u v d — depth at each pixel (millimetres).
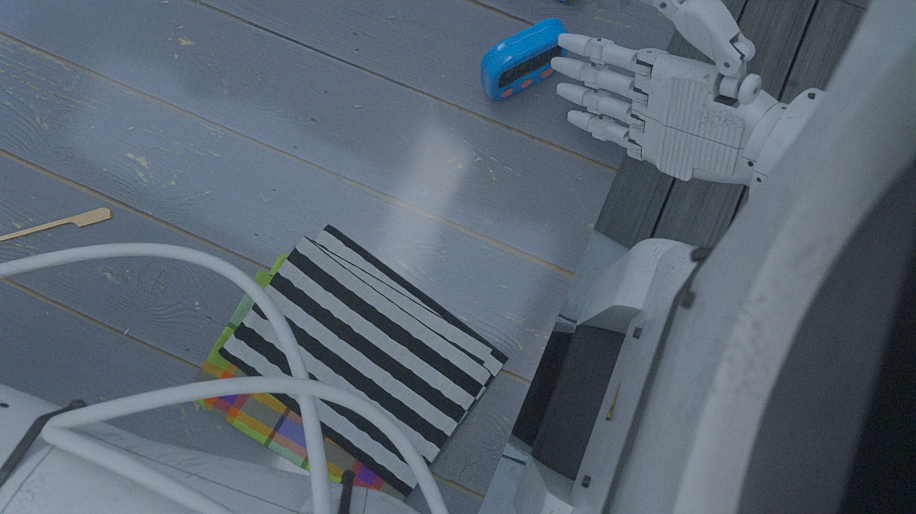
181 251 325
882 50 104
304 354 504
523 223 534
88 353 521
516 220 534
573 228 532
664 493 141
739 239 159
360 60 561
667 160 434
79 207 542
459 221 535
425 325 512
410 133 549
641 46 560
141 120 555
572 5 567
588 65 471
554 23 492
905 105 101
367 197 540
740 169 383
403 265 529
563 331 598
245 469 295
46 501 240
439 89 556
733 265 155
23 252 536
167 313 525
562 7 567
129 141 552
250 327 498
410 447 292
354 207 538
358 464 489
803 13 1402
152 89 560
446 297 524
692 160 417
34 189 546
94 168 548
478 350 511
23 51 568
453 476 499
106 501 248
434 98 554
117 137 553
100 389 515
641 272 341
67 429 250
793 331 130
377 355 503
